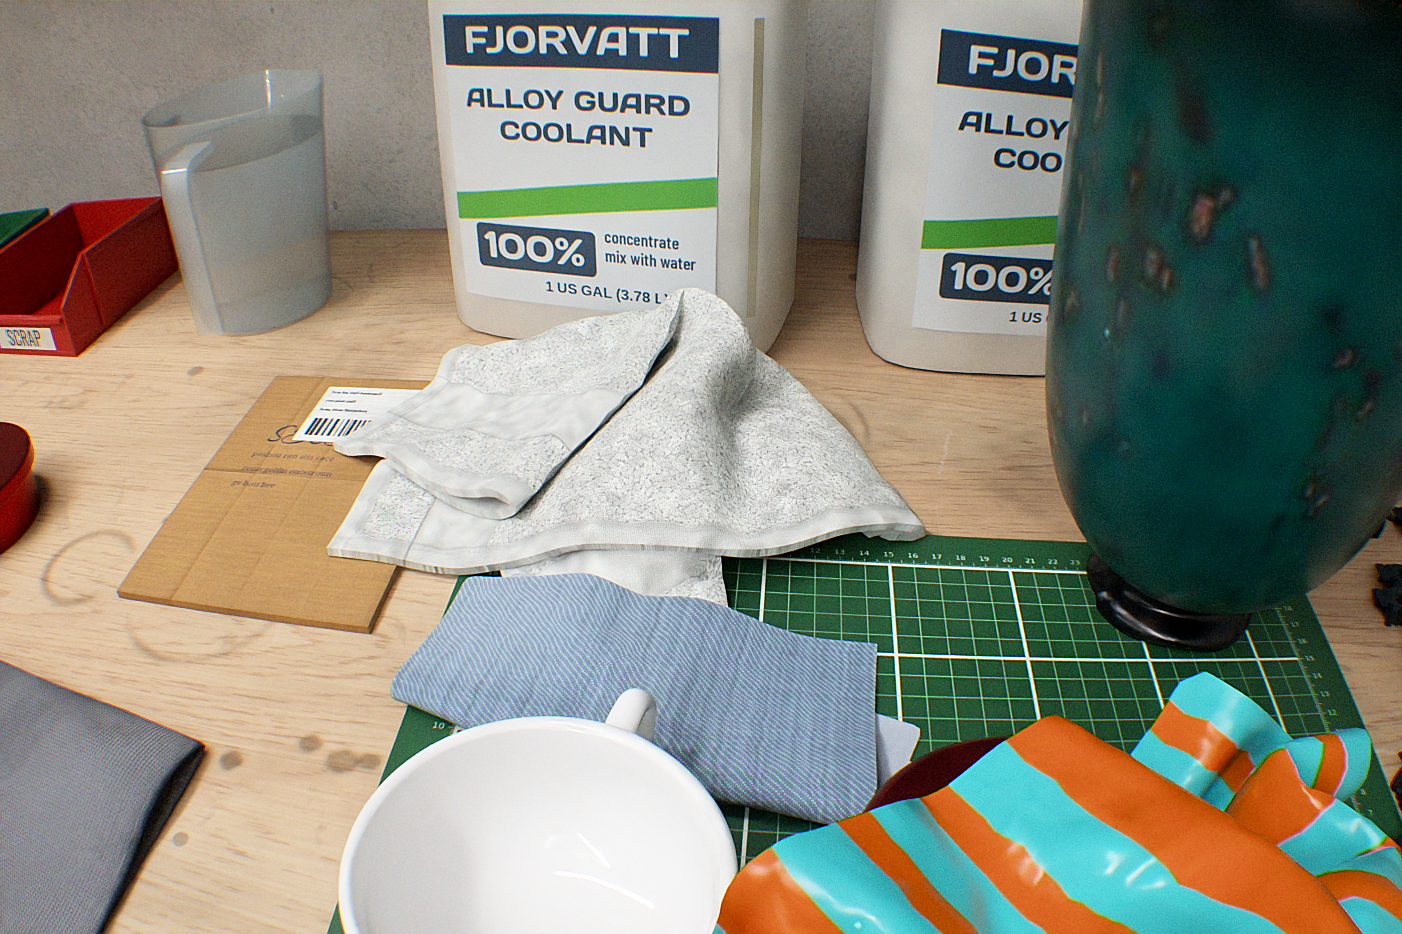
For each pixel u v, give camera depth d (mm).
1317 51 191
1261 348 239
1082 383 299
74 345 537
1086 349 293
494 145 478
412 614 370
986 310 497
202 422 479
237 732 315
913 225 478
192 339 556
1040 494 438
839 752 304
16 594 363
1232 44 206
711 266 489
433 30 458
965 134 444
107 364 532
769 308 515
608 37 432
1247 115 212
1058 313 310
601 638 336
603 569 367
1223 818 185
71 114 652
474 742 257
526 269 515
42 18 601
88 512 413
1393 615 354
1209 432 261
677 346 454
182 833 277
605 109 453
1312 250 217
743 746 305
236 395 501
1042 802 202
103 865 253
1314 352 231
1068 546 404
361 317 574
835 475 405
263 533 400
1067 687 339
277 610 362
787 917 169
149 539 399
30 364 536
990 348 510
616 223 487
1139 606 358
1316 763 217
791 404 460
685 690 323
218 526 402
